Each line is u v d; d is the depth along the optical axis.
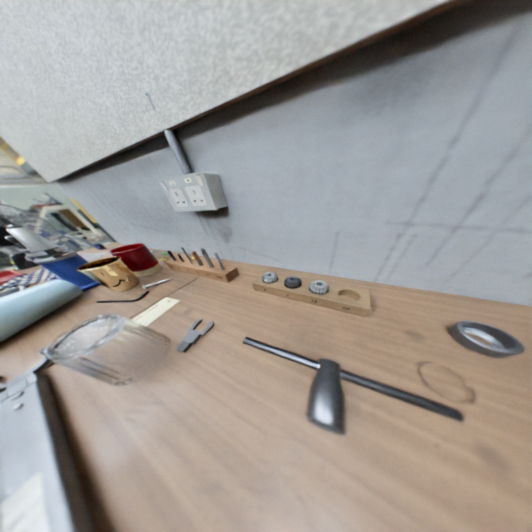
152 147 0.330
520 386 0.150
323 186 0.244
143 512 0.109
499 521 0.094
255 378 0.179
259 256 0.429
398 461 0.118
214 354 0.210
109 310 0.321
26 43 0.266
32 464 0.123
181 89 0.216
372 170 0.206
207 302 0.313
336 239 0.297
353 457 0.121
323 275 0.362
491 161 0.162
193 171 0.328
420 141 0.173
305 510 0.104
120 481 0.122
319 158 0.222
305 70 0.163
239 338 0.229
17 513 0.103
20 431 0.144
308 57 0.152
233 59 0.175
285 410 0.151
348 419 0.141
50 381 0.199
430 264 0.256
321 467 0.119
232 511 0.106
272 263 0.426
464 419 0.134
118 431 0.149
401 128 0.172
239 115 0.227
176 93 0.222
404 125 0.170
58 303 0.327
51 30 0.235
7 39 0.276
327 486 0.111
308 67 0.159
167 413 0.158
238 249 0.447
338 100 0.177
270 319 0.257
